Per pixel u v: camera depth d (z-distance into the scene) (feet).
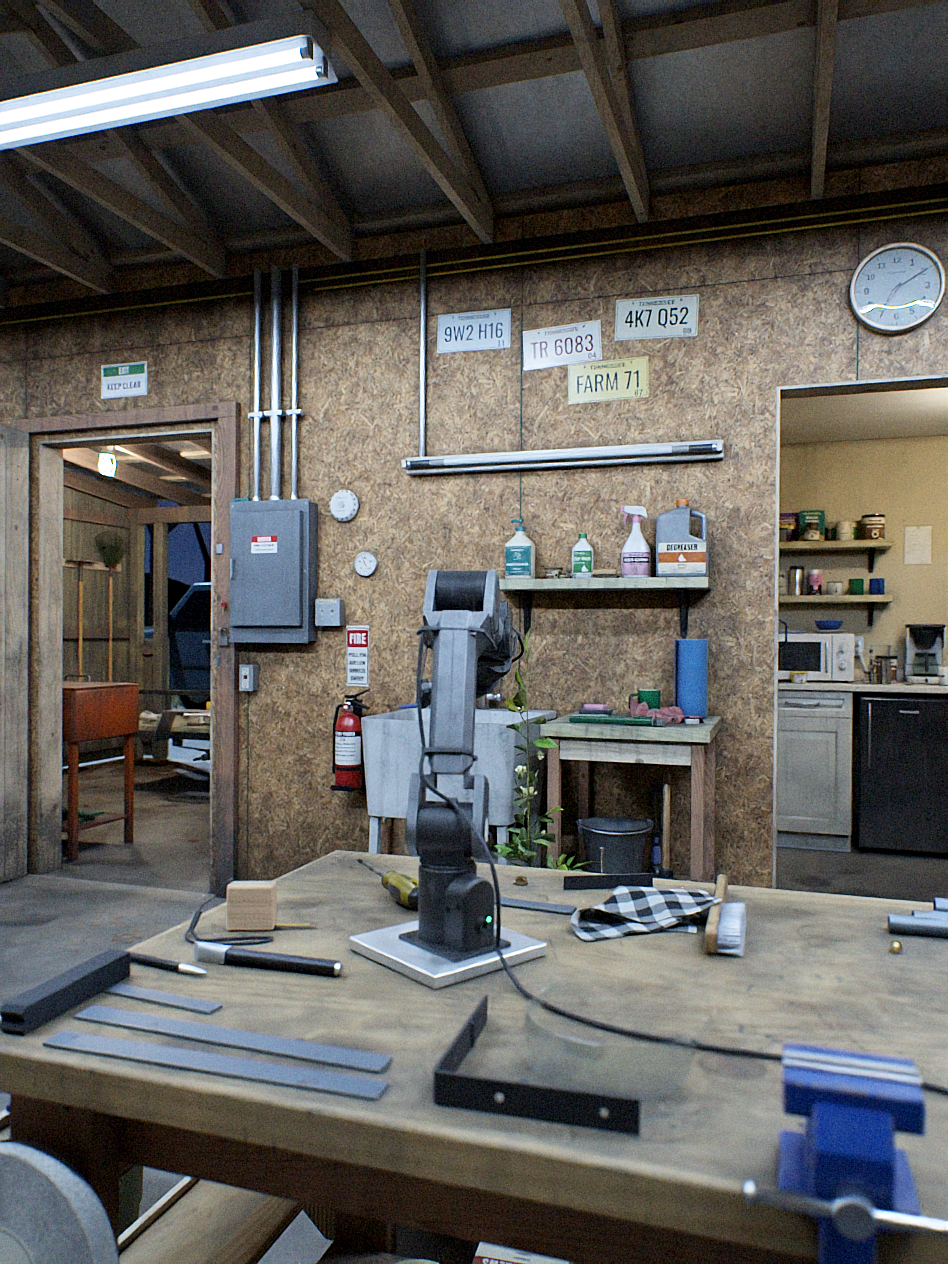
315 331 12.875
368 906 3.927
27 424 14.299
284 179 10.947
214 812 13.412
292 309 12.787
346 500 12.598
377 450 12.583
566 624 11.761
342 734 12.280
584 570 11.407
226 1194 4.405
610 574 11.148
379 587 12.578
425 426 12.361
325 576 12.836
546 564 11.841
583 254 11.643
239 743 13.277
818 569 18.016
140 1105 2.406
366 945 3.304
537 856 11.364
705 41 9.504
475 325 12.130
